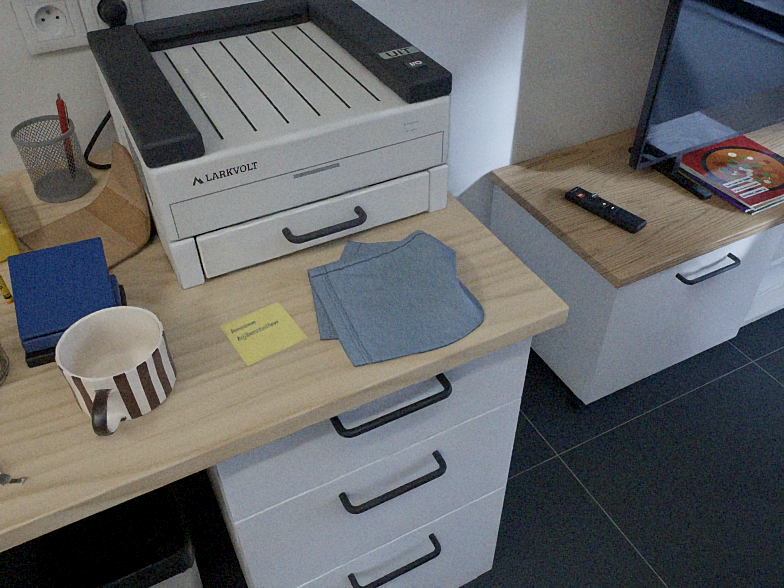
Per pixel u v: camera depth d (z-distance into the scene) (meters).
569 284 1.424
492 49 1.347
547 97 1.490
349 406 0.736
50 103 1.033
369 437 0.846
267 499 0.824
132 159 0.889
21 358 0.768
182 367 0.755
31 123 0.986
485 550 1.226
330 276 0.835
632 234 1.354
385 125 0.841
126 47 0.911
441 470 0.915
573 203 1.437
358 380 0.737
